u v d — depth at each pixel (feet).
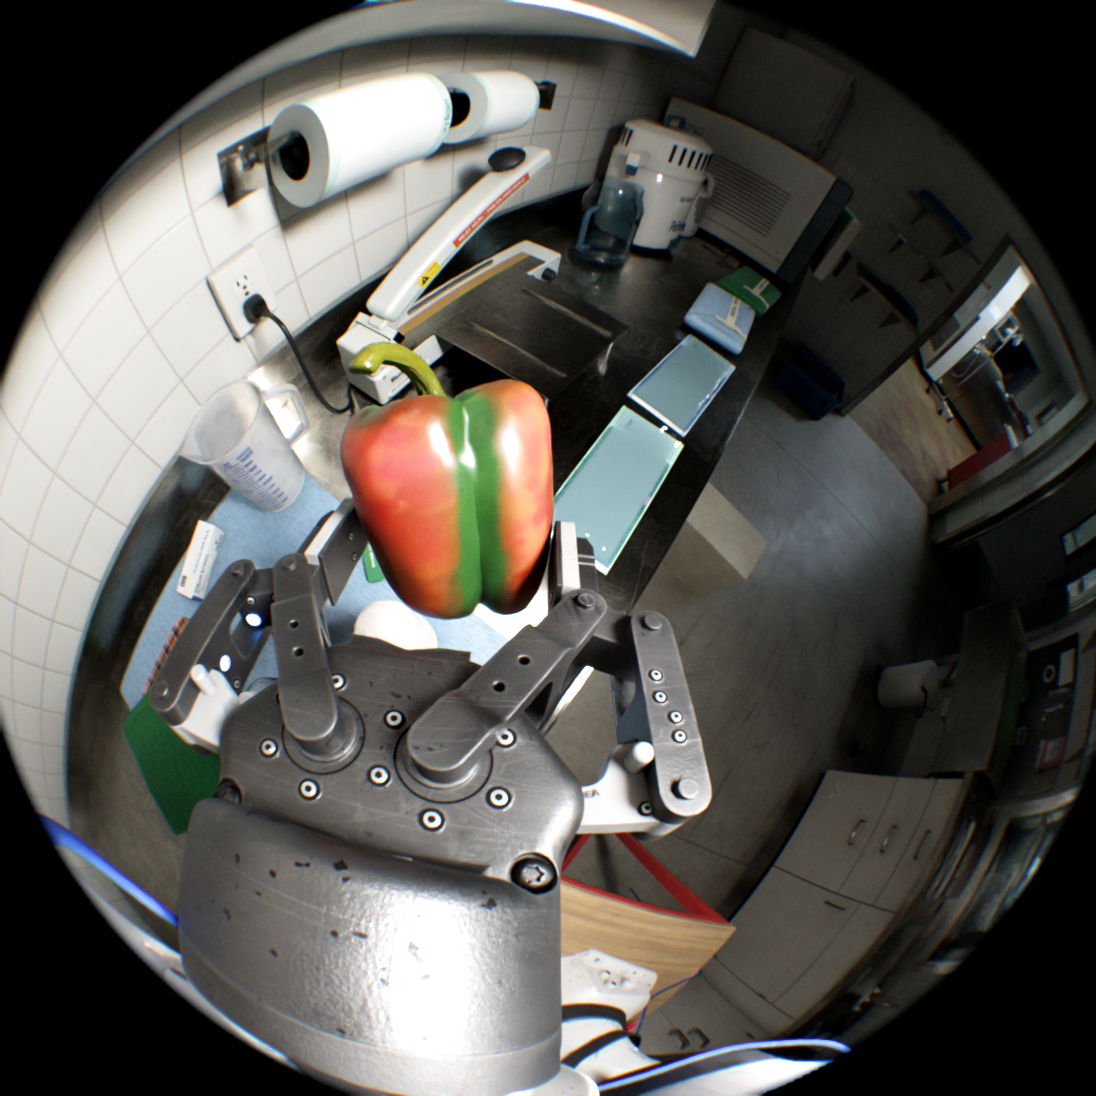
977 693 2.366
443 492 0.369
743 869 3.836
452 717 0.228
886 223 2.775
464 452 0.376
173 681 0.202
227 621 0.276
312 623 0.271
